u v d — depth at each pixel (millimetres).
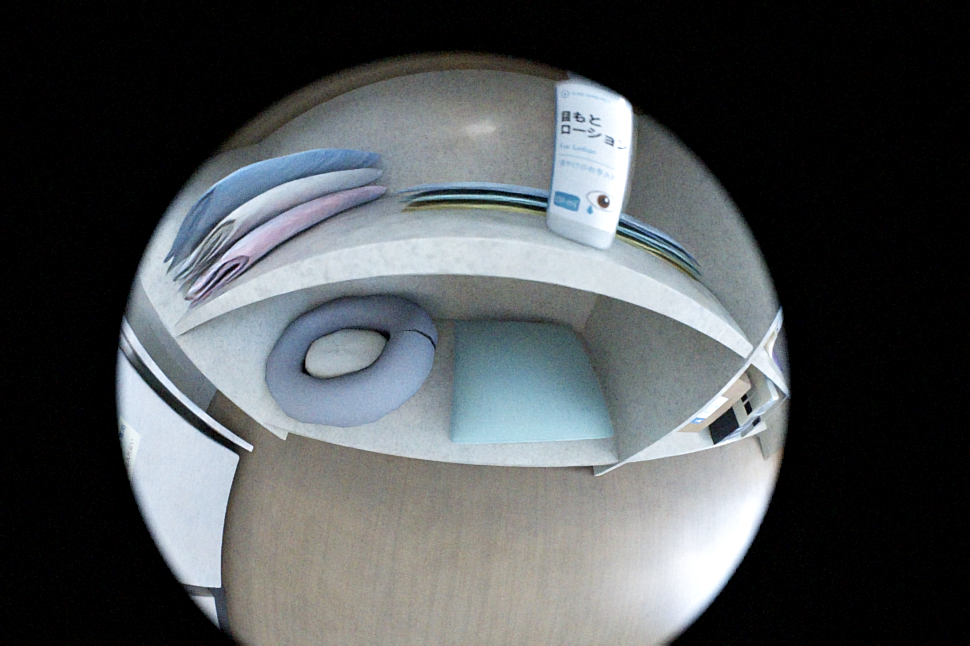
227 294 90
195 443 223
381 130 162
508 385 332
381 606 241
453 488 391
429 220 99
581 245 78
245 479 367
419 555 313
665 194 107
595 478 378
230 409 500
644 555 241
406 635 202
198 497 193
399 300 411
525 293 443
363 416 310
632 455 270
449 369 434
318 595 233
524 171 224
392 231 88
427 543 328
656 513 294
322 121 108
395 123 152
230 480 317
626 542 276
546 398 319
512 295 453
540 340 391
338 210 195
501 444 340
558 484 381
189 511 147
